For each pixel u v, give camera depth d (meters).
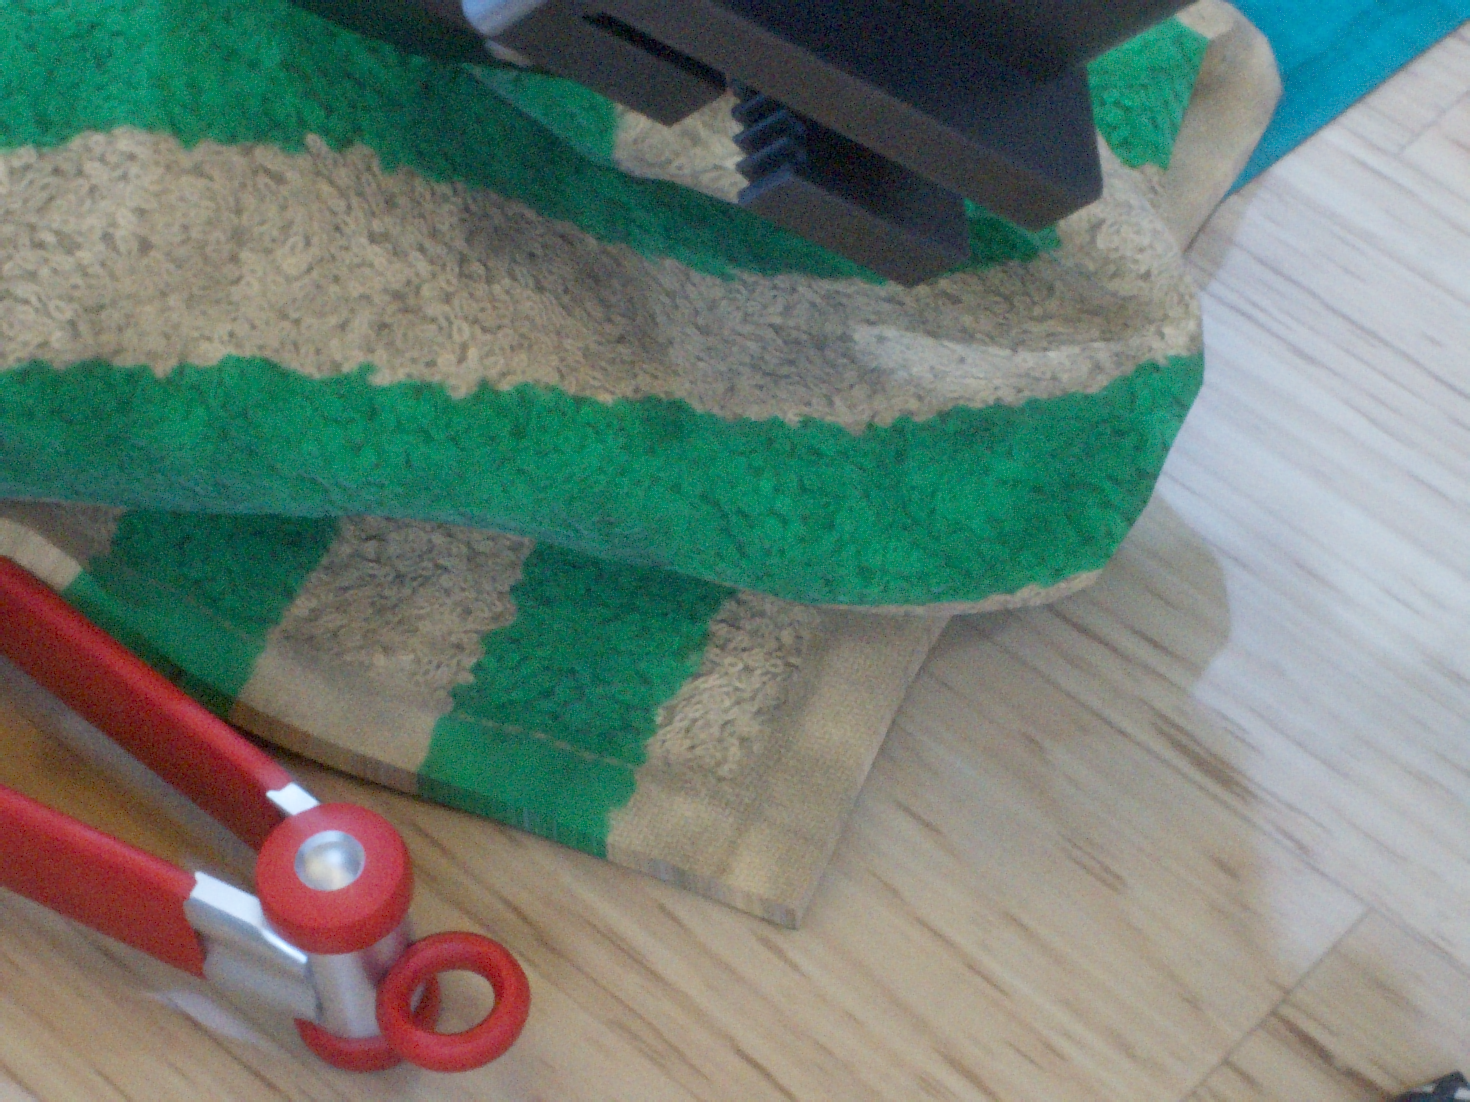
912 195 0.379
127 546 0.436
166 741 0.415
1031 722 0.434
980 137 0.359
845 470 0.419
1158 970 0.415
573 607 0.441
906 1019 0.413
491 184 0.413
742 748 0.428
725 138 0.420
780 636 0.436
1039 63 0.366
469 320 0.404
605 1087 0.410
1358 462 0.454
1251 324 0.466
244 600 0.439
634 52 0.368
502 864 0.427
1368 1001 0.412
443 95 0.415
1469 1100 0.402
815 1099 0.408
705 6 0.334
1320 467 0.453
